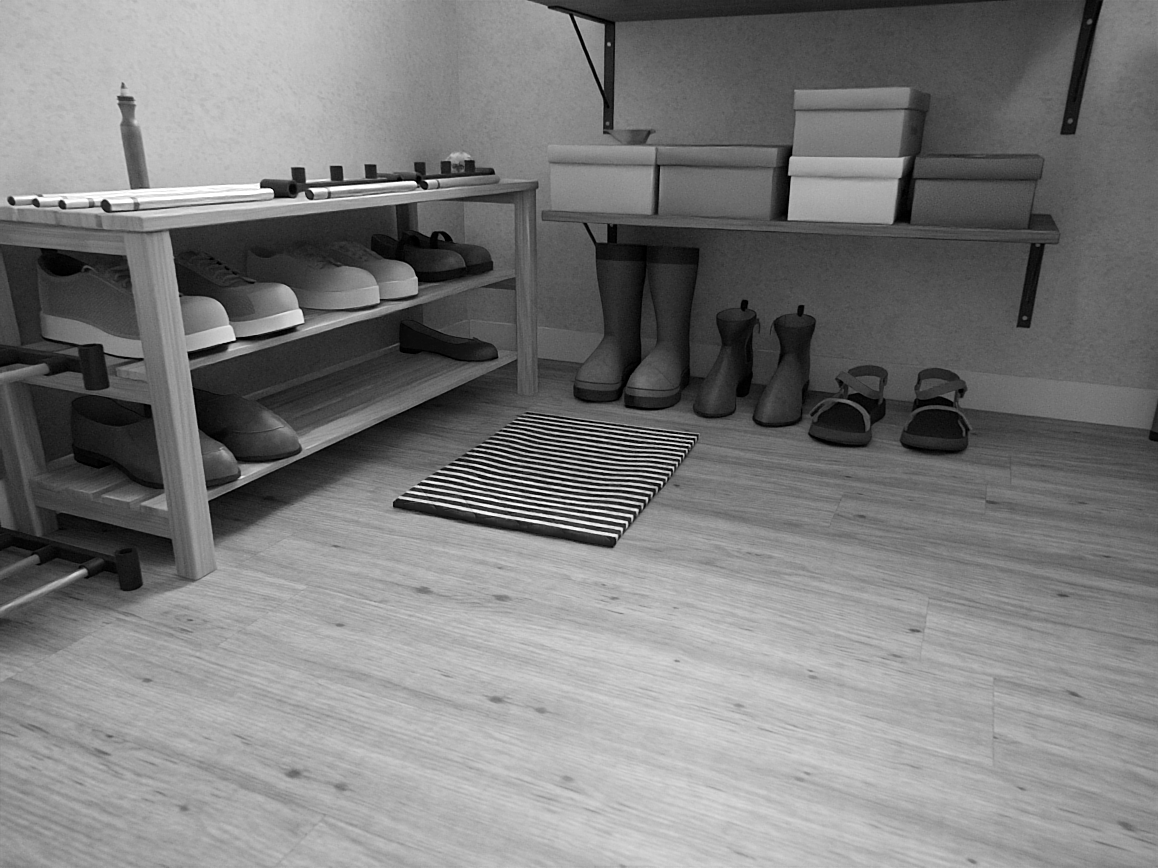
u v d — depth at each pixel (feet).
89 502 3.888
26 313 4.106
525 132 6.913
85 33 4.190
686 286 6.181
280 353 5.614
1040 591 3.690
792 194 5.179
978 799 2.543
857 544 4.088
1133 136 5.335
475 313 7.580
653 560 3.915
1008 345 5.931
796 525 4.279
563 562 3.890
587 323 7.166
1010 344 5.924
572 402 6.199
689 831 2.409
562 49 6.602
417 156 6.651
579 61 6.575
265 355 5.498
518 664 3.146
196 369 5.027
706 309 6.717
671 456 5.066
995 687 3.051
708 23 6.127
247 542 4.064
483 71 6.912
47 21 4.026
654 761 2.671
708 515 4.381
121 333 3.685
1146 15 5.154
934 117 5.726
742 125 6.225
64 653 3.212
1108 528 4.286
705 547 4.042
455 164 5.863
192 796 2.531
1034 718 2.895
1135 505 4.554
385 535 4.139
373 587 3.669
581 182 5.649
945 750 2.738
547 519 4.228
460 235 7.341
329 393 5.322
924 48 5.641
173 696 2.969
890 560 3.938
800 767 2.654
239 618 3.435
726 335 6.081
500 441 5.289
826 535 4.175
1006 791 2.576
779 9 5.701
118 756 2.691
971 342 6.018
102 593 3.620
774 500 4.567
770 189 5.173
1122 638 3.360
